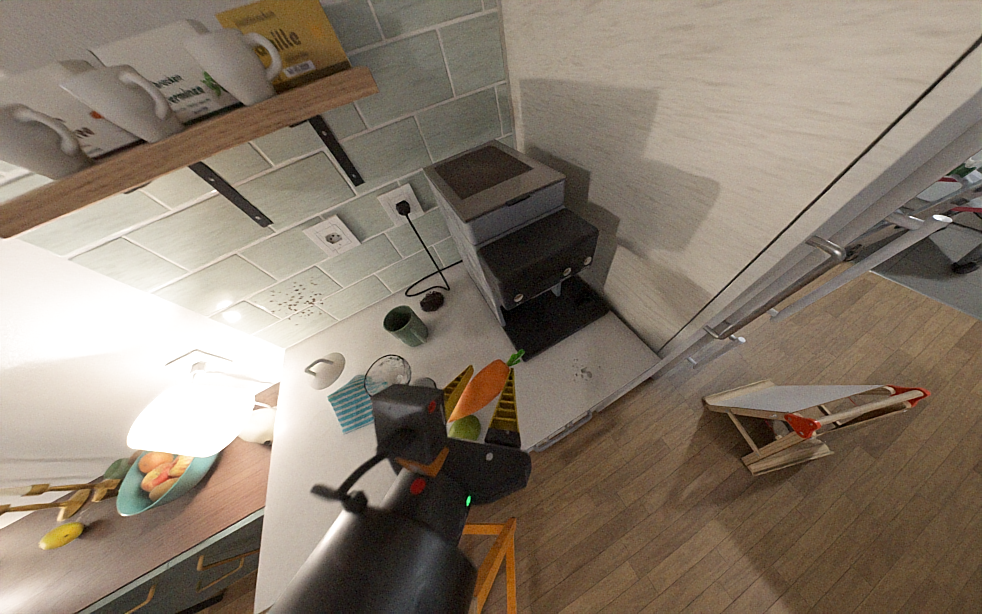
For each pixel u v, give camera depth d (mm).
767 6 156
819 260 445
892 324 1184
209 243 419
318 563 99
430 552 106
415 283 727
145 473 578
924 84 122
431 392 136
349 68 314
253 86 240
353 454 464
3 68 226
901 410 690
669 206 304
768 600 757
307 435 504
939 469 848
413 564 100
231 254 450
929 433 913
